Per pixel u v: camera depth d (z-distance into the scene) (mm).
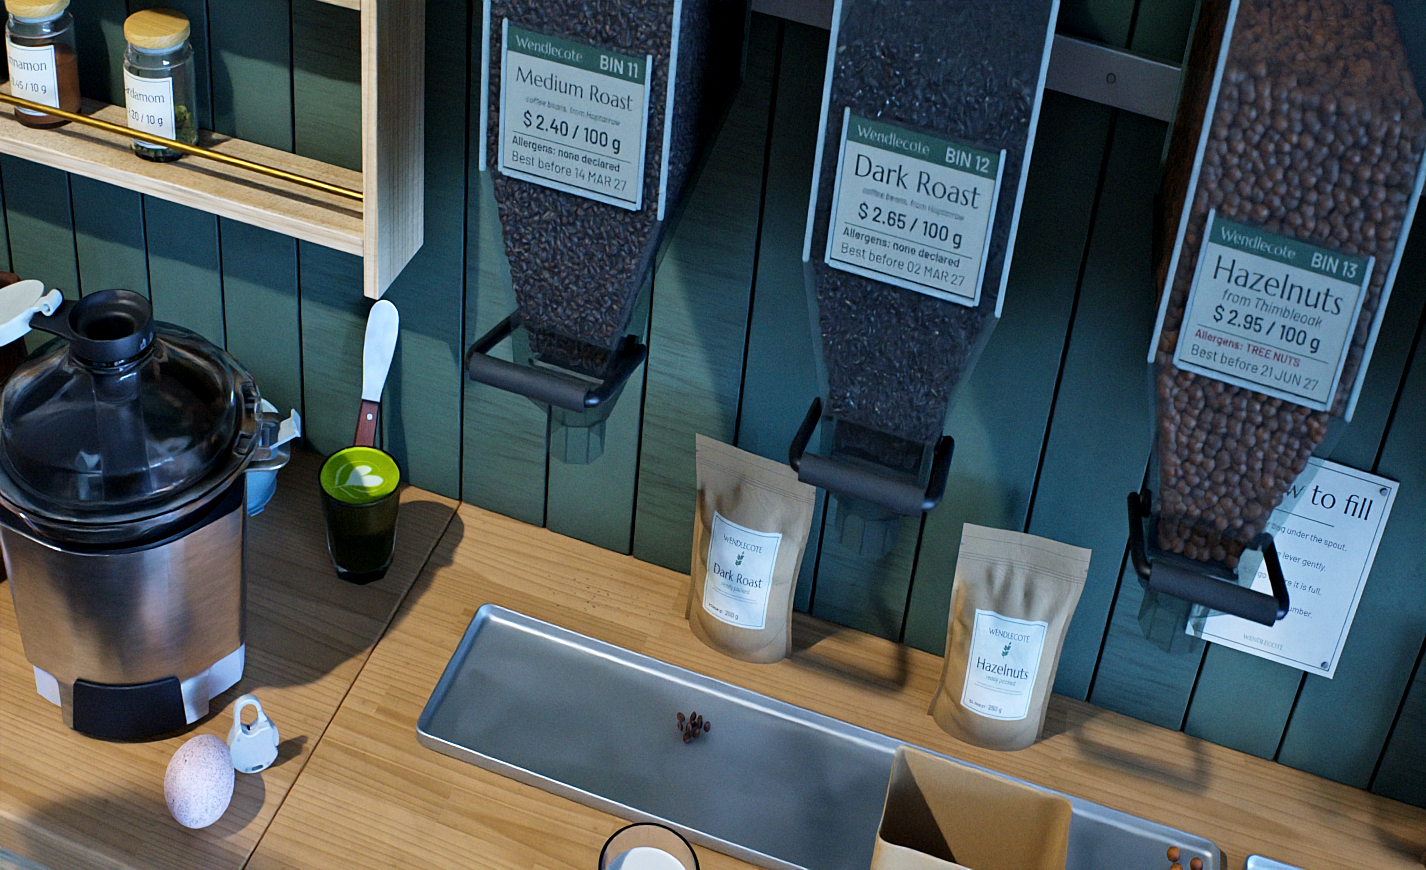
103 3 1514
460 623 1524
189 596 1323
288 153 1524
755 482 1461
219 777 1277
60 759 1331
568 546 1630
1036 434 1429
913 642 1570
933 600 1541
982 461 1457
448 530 1626
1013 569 1419
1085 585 1483
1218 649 1471
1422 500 1344
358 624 1505
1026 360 1399
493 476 1631
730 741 1447
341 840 1309
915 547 1521
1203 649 1478
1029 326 1384
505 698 1452
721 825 1370
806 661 1544
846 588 1564
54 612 1299
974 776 1138
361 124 1491
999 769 1464
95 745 1348
